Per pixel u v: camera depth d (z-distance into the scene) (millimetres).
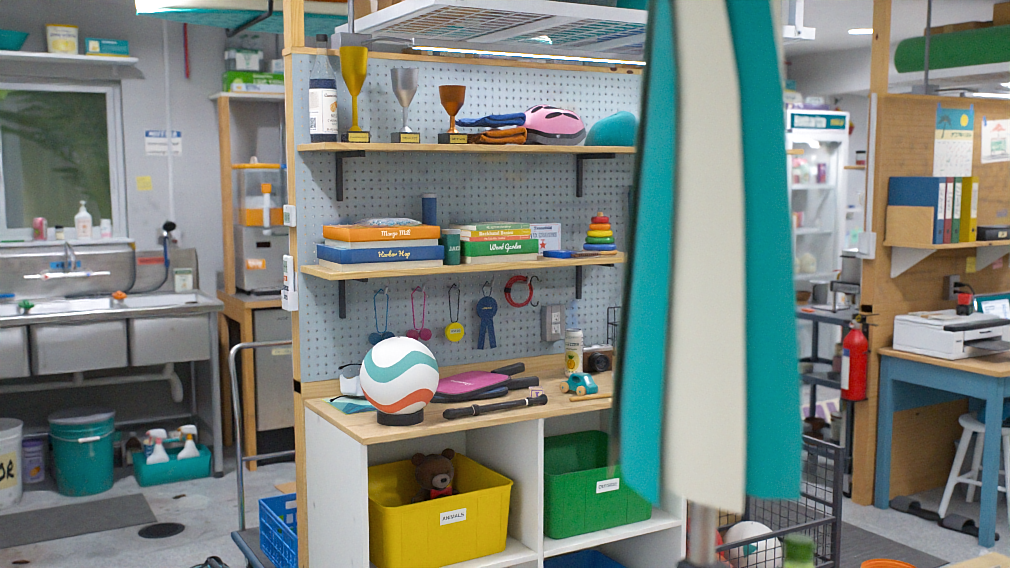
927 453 4592
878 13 4180
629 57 3000
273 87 5162
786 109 6666
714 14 1018
